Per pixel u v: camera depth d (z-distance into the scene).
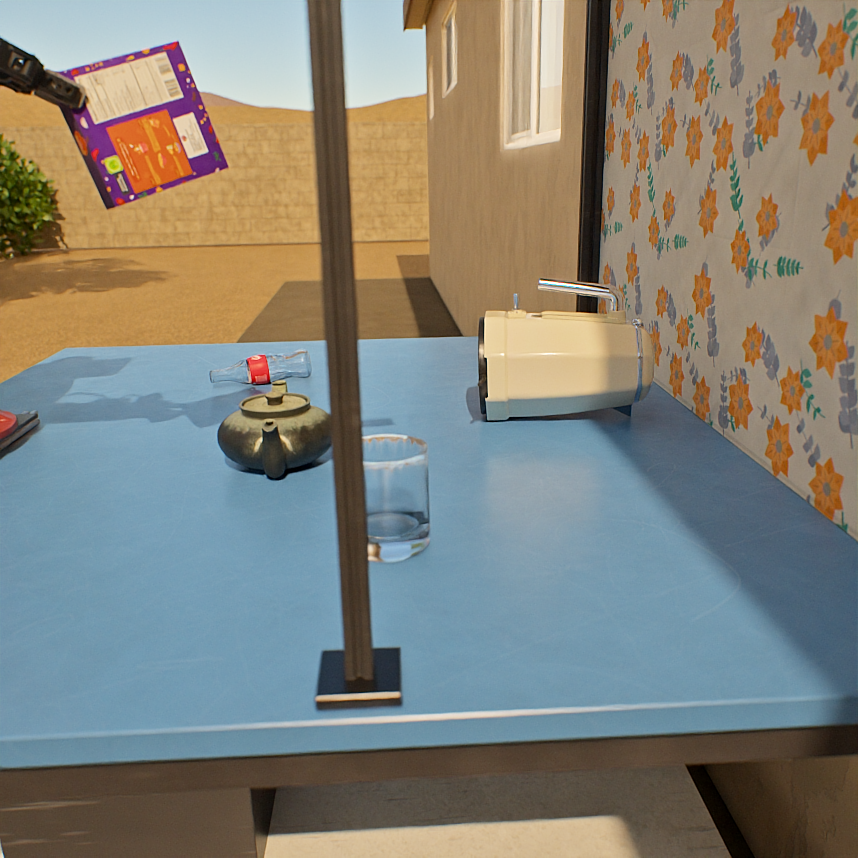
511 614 0.675
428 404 1.292
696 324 1.200
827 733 0.585
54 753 0.543
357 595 0.558
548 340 1.130
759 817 1.280
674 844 1.041
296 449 0.973
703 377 1.180
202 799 0.955
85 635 0.656
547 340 1.130
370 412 1.254
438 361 1.584
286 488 0.956
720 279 1.107
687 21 1.196
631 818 1.084
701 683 0.580
